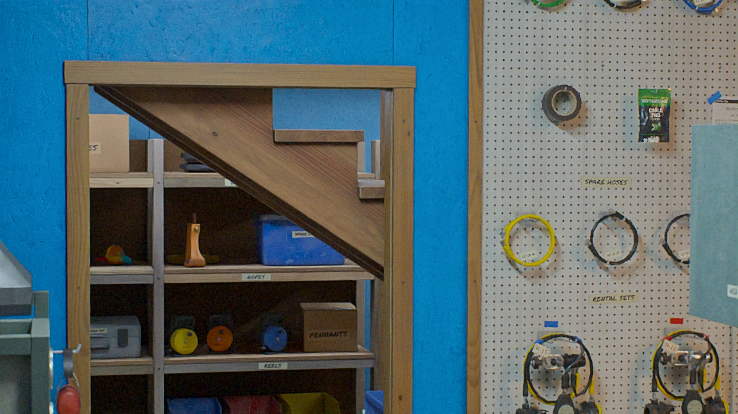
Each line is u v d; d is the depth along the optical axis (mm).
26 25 4234
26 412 3156
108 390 6318
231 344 6126
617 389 4686
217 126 4503
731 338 4765
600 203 4647
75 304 4281
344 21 4437
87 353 4294
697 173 3192
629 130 4658
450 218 4536
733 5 4718
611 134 4645
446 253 4538
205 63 4334
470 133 4521
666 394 4641
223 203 6393
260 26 4382
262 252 6122
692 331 4637
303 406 6415
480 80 4520
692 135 3216
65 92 4266
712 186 3121
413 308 4522
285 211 5387
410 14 4481
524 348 4712
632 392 4698
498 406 4601
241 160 4523
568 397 4512
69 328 4280
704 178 3158
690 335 4733
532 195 4596
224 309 6413
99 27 4279
